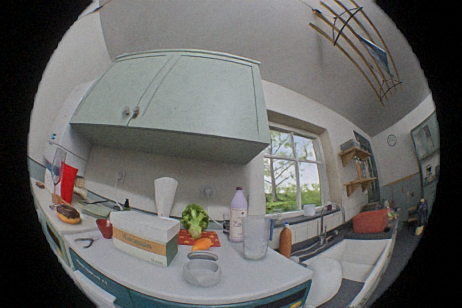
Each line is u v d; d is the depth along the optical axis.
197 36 0.769
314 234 0.722
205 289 0.119
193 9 0.500
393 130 1.234
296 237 0.689
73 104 0.289
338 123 1.437
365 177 0.864
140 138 0.479
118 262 0.100
